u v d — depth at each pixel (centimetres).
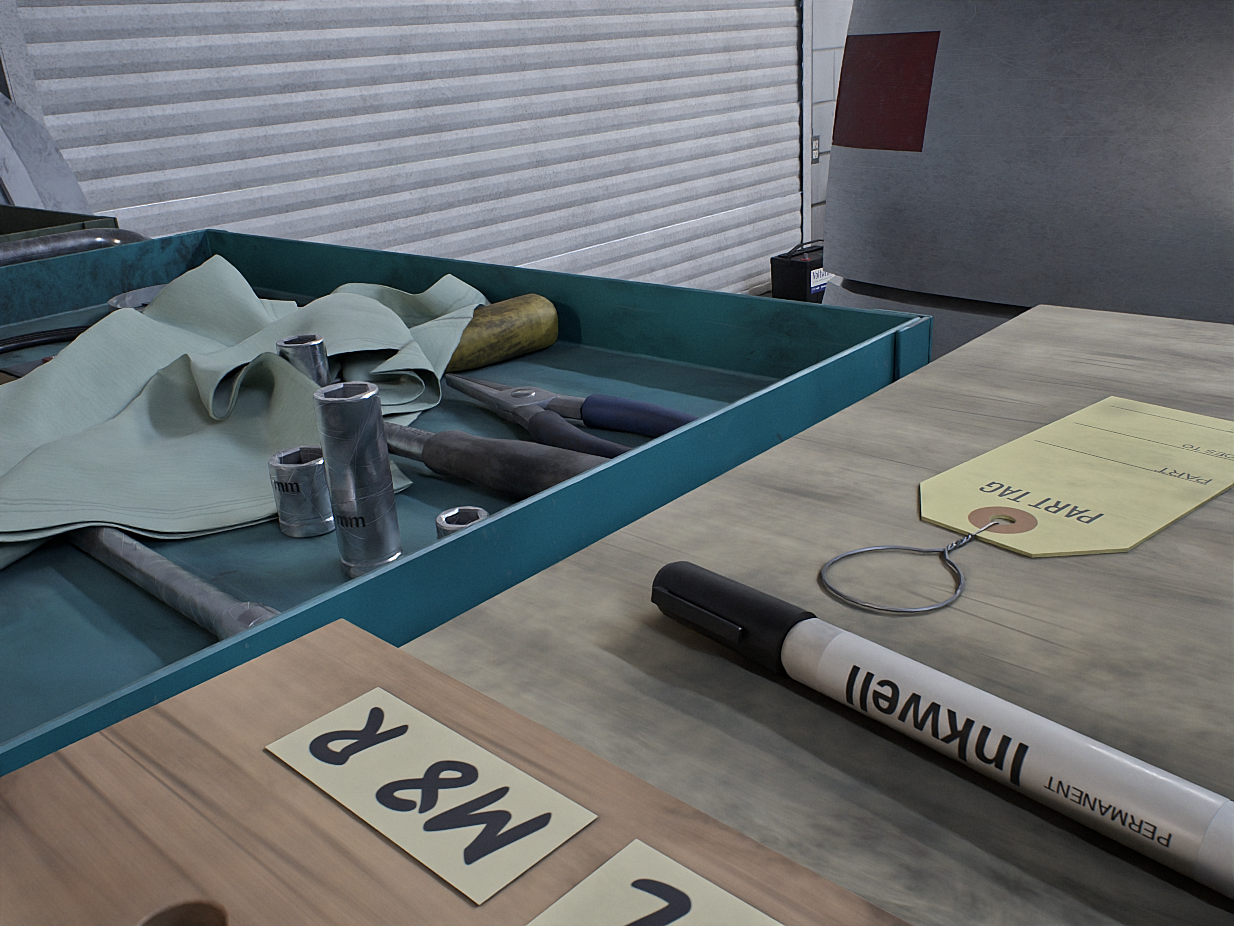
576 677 22.5
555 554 32.7
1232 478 29.5
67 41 226.9
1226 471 30.0
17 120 216.0
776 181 425.9
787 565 26.6
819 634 21.0
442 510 41.5
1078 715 20.3
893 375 46.8
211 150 253.3
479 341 57.8
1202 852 15.7
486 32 305.9
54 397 49.7
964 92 150.8
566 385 55.5
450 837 12.5
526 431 49.3
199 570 37.9
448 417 51.9
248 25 254.9
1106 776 16.8
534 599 25.8
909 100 157.8
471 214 314.0
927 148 155.5
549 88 328.2
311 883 12.0
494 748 14.1
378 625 28.0
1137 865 16.7
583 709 21.5
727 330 54.9
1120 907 15.9
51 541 41.1
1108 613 23.6
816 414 42.6
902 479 31.1
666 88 367.3
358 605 27.4
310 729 14.7
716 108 389.4
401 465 46.3
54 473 41.8
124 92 236.1
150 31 238.7
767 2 400.7
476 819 12.8
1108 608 23.8
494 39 308.6
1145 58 133.6
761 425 39.8
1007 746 17.9
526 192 328.9
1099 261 140.5
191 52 245.2
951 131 152.6
